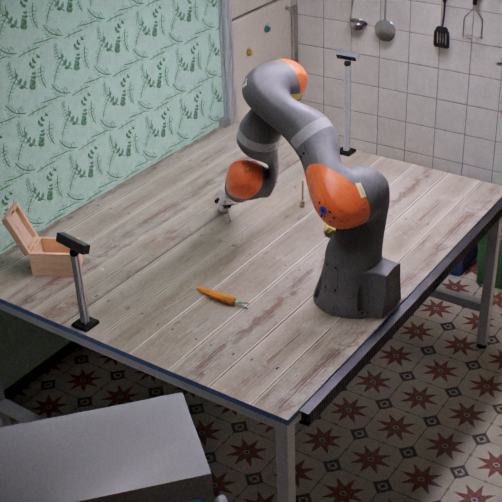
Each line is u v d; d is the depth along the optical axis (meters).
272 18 4.335
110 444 1.858
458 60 4.136
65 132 3.310
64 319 2.847
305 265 3.071
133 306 2.897
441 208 3.377
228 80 3.999
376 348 2.714
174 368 2.620
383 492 3.176
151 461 1.813
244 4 4.114
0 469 1.801
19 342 3.549
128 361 2.723
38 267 3.052
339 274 2.770
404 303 2.865
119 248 3.209
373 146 4.606
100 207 3.475
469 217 3.312
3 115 3.043
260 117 2.857
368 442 3.398
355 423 3.492
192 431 1.885
